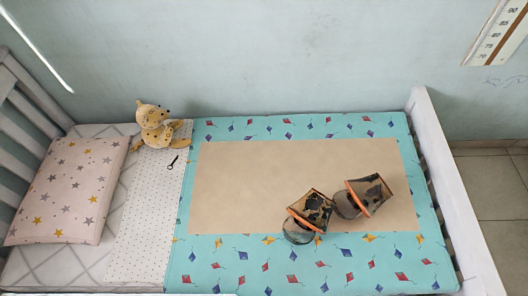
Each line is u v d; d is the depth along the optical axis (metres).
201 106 1.511
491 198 1.622
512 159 1.747
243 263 1.090
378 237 1.121
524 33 1.141
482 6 1.061
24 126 1.363
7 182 1.271
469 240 0.982
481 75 1.328
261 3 1.057
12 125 1.241
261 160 1.334
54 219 1.127
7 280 1.114
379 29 1.140
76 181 1.210
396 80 1.357
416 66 1.288
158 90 1.418
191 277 1.070
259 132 1.421
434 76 1.335
